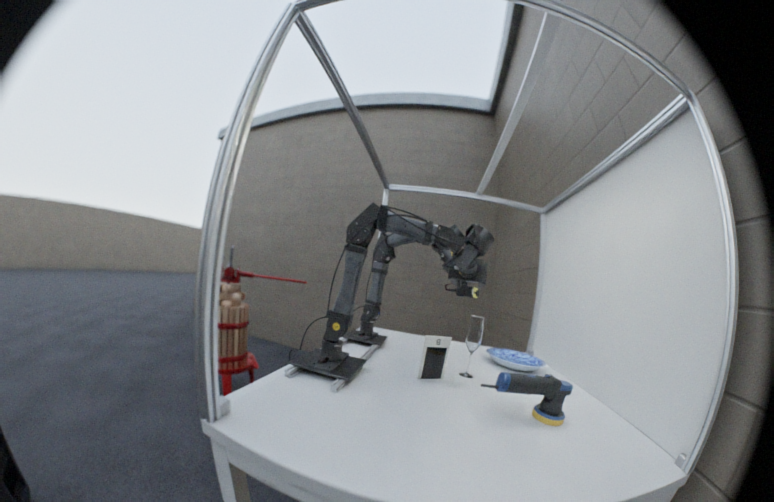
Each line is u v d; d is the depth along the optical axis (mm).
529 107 1329
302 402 498
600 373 569
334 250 3348
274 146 3588
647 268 363
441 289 2959
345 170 3239
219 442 337
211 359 349
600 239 633
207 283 320
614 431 334
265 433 363
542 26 185
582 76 509
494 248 2724
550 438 378
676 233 217
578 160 816
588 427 388
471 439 408
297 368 646
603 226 604
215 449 358
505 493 250
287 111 3382
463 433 431
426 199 2942
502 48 1364
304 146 3416
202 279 327
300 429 398
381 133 3047
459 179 2790
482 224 2750
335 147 3264
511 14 832
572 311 848
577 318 798
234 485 361
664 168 207
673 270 245
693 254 159
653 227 317
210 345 347
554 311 1032
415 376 756
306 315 3527
